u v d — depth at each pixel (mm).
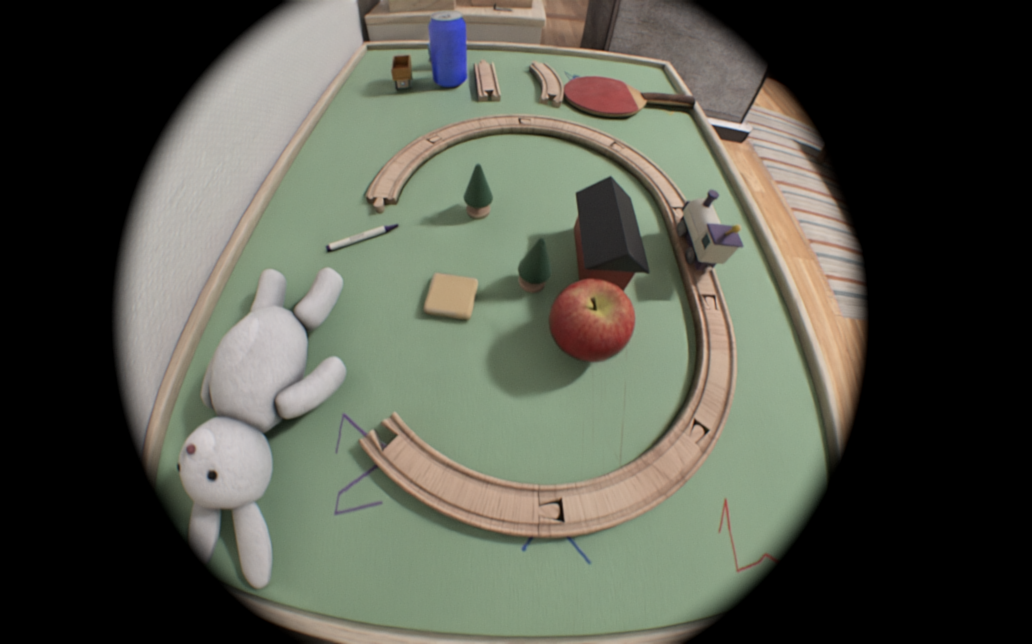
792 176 1333
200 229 351
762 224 424
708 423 292
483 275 382
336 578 235
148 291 285
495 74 605
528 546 253
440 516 262
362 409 303
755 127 1529
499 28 699
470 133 499
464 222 422
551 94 572
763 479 277
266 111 439
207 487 204
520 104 570
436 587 236
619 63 688
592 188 367
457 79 577
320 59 557
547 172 475
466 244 404
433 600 232
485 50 692
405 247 399
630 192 461
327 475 274
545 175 472
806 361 338
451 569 243
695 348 343
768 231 417
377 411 303
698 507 267
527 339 343
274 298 325
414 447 280
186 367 313
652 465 274
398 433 285
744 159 1370
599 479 268
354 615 223
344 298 362
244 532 222
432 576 240
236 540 242
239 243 386
